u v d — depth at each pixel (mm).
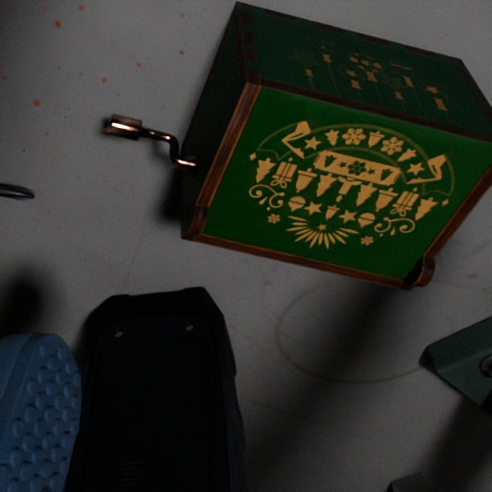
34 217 229
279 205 165
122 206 223
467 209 161
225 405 203
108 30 185
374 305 242
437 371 243
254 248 174
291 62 157
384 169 156
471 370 240
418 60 174
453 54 181
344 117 148
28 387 125
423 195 159
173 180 215
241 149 155
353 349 257
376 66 166
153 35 184
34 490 119
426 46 180
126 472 193
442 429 284
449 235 166
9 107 203
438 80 167
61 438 133
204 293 239
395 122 148
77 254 238
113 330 235
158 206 222
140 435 201
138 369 219
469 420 279
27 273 246
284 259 175
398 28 178
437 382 265
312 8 176
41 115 203
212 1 177
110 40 186
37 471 123
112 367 223
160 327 231
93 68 192
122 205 223
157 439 199
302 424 290
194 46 185
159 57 188
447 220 163
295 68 155
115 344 230
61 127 206
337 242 170
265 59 155
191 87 193
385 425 286
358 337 253
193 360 217
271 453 306
